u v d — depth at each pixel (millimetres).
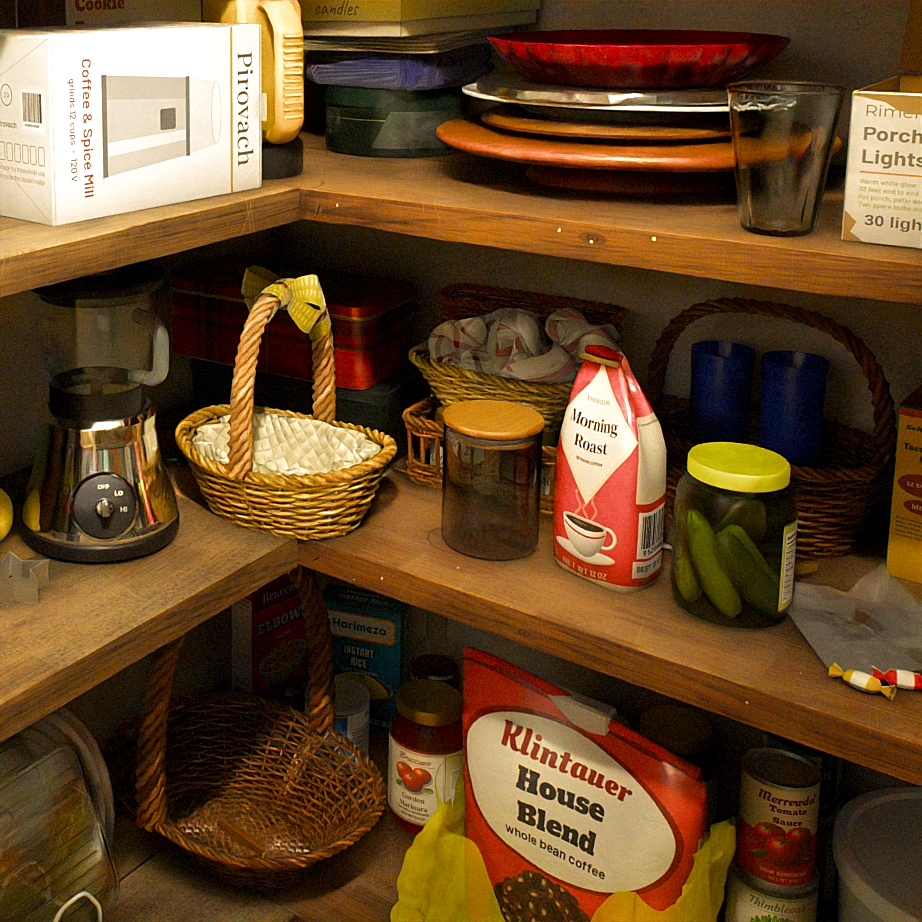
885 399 1305
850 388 1464
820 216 1160
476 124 1416
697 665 1143
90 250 1125
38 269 1081
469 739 1436
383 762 1769
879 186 1037
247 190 1333
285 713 1725
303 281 1405
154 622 1244
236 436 1369
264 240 1941
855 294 1013
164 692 1477
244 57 1309
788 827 1343
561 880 1343
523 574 1316
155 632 1246
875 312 1436
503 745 1398
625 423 1259
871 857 1335
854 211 1051
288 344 1626
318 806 1679
